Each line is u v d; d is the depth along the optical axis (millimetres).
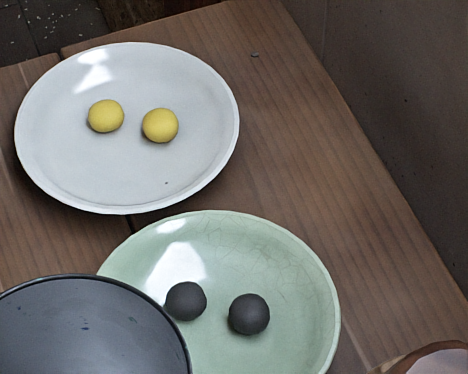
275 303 661
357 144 752
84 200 695
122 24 1814
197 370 636
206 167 714
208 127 742
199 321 658
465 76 733
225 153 710
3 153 750
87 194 708
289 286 664
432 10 749
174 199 687
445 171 813
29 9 1988
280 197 725
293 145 752
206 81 755
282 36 817
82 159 733
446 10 729
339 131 759
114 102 745
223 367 638
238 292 669
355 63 921
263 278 671
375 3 841
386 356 652
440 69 767
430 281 684
